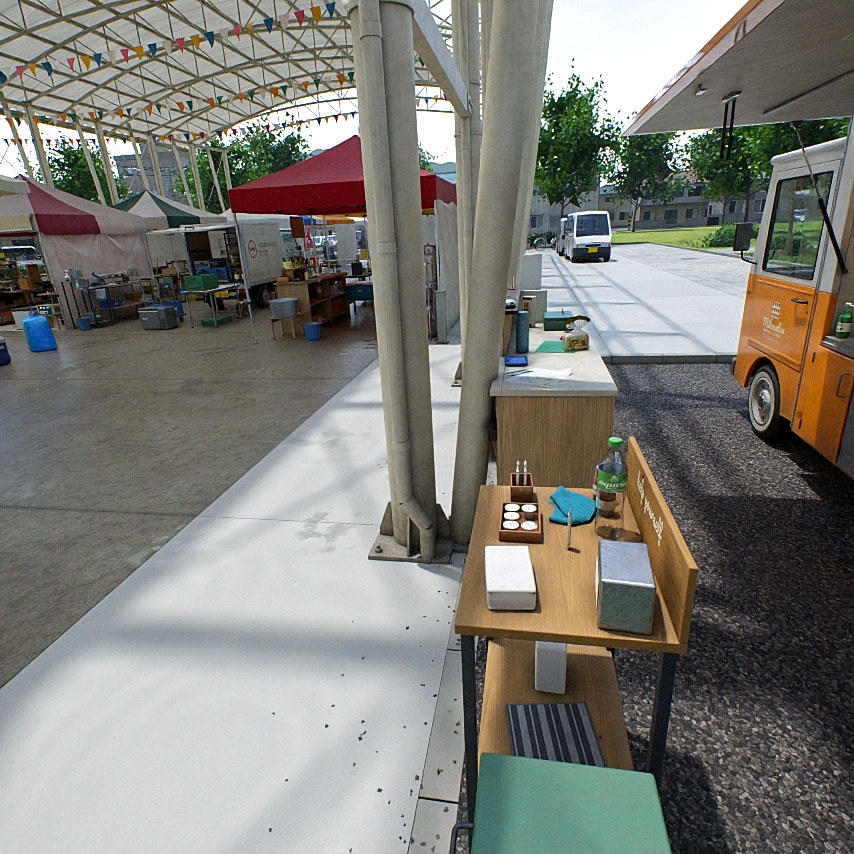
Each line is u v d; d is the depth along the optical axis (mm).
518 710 1474
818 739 1701
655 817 887
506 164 2148
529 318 3674
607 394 2268
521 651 1680
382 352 2473
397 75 2067
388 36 2016
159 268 17258
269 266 12870
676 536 991
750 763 1631
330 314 10036
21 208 10679
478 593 1115
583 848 849
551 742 1379
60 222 10858
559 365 2691
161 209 14658
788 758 1646
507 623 1027
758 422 3956
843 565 2512
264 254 12620
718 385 5228
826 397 2917
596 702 1489
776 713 1793
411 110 2144
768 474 3408
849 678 1911
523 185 5014
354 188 7431
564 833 871
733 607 2283
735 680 1928
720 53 1465
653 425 4318
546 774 965
